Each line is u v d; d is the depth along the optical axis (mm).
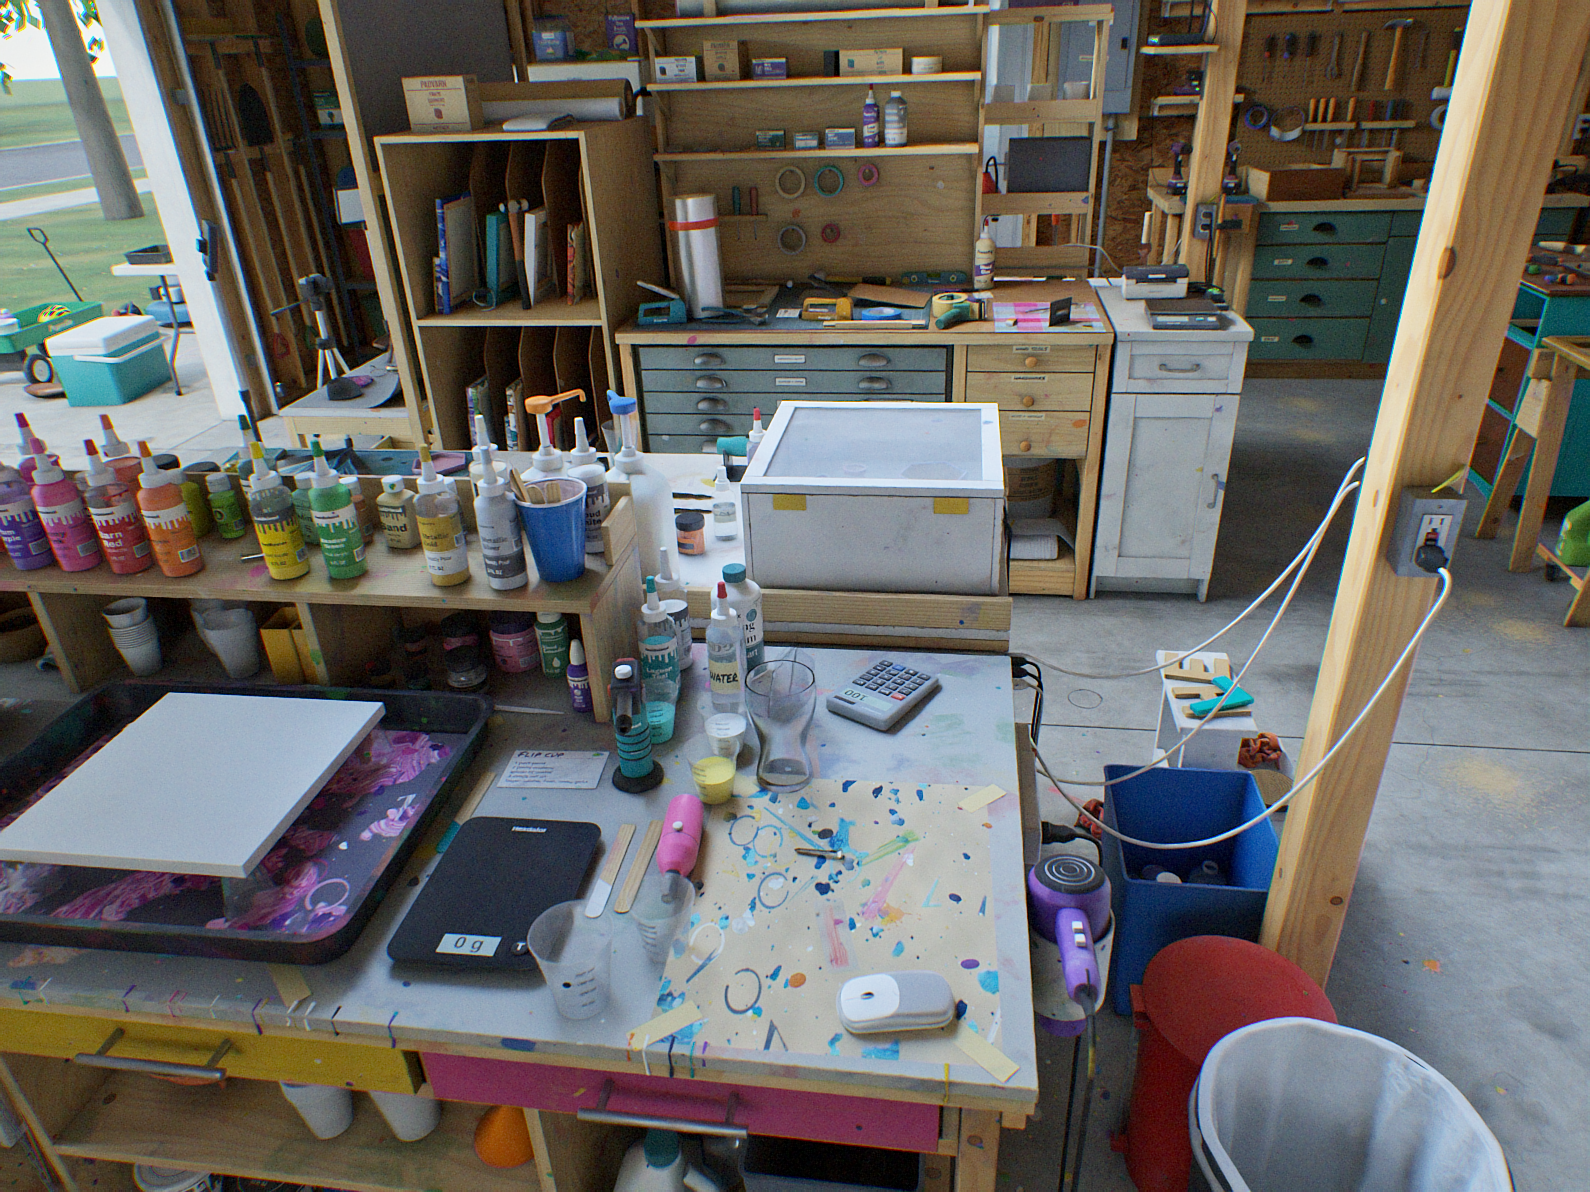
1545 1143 1754
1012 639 3270
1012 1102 930
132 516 1448
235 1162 1329
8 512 1450
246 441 1485
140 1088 1430
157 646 1591
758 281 3762
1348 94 5396
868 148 3398
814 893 1136
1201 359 3066
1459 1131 1208
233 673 1589
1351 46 5297
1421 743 2731
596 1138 1388
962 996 1007
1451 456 1304
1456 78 1187
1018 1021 980
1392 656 1440
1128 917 1876
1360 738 1507
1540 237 5015
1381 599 1404
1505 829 2431
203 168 5074
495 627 1531
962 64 3402
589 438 3638
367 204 3208
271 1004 1028
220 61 5055
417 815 1195
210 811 1170
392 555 1493
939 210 3620
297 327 6069
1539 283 3541
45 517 1440
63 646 1518
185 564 1449
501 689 1522
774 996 1015
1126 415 3165
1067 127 5655
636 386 3359
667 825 1182
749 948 1070
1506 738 2735
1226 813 2126
